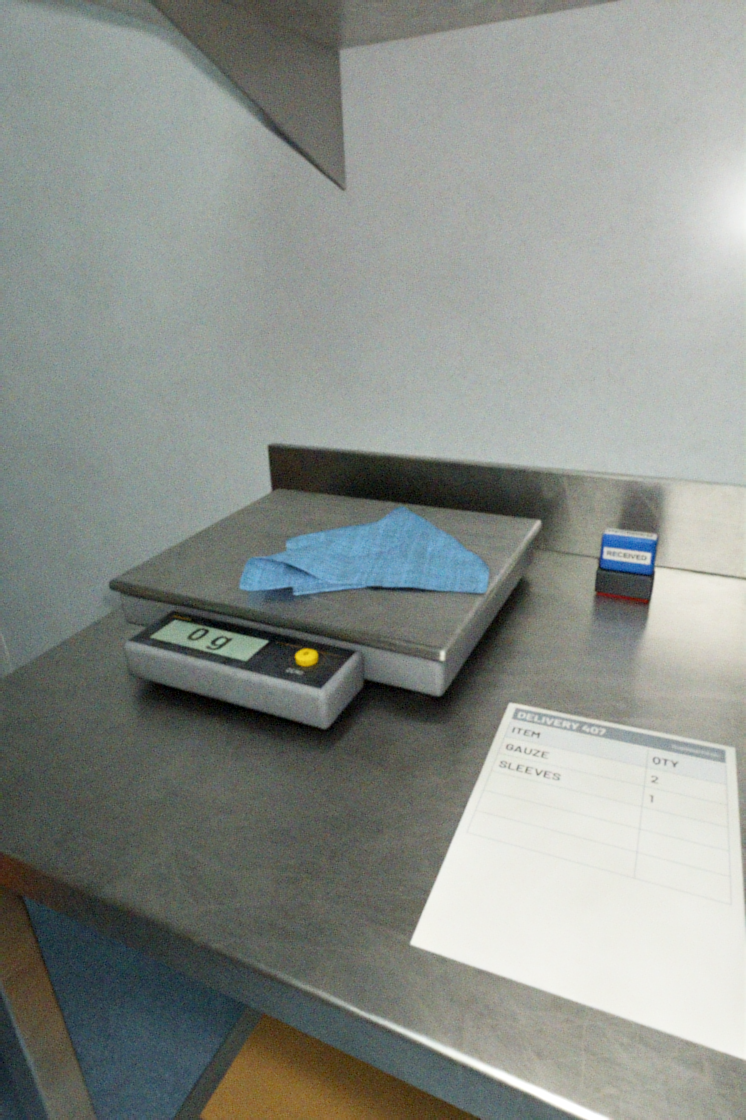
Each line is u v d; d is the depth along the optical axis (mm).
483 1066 294
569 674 552
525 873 380
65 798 449
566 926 350
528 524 690
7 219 941
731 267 611
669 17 565
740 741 472
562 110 621
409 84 666
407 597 560
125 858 402
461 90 649
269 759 475
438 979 329
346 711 520
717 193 595
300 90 631
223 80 742
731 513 671
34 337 1002
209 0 517
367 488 837
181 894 378
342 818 423
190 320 876
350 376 809
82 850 409
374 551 632
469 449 780
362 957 340
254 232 793
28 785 462
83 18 784
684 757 458
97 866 398
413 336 759
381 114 687
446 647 489
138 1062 1133
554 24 599
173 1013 1204
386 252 737
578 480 723
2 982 556
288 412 865
